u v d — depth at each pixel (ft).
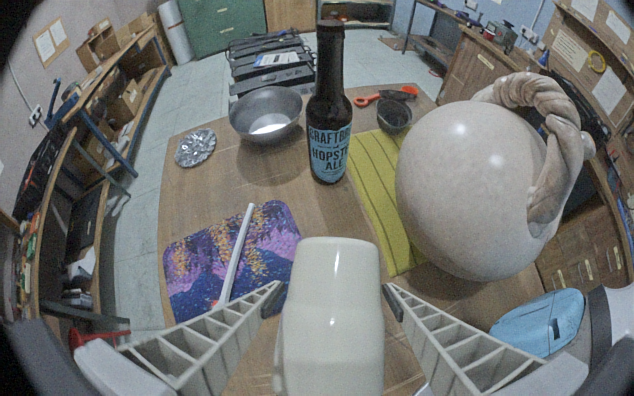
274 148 1.192
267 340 0.737
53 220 1.995
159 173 4.365
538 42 2.797
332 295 0.270
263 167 1.129
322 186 1.082
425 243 0.586
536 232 0.376
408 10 7.144
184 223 0.958
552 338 0.194
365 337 0.251
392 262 0.907
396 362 0.702
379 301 0.302
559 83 1.887
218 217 0.984
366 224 0.994
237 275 0.854
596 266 1.605
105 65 2.764
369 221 1.002
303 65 3.924
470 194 0.447
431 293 0.843
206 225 0.961
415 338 0.185
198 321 0.168
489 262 0.452
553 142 0.292
